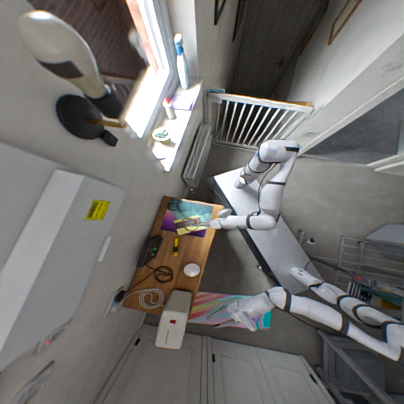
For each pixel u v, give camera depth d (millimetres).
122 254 658
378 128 1928
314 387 1193
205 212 937
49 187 201
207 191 1779
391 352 385
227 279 1605
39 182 192
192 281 866
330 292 744
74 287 273
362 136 1908
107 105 226
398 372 1455
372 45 780
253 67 2713
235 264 1632
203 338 1471
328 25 1409
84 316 523
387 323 420
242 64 2689
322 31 1509
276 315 1543
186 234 913
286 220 1717
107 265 567
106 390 940
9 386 330
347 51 981
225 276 1610
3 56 187
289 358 1423
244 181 953
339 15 1225
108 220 309
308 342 1500
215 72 1316
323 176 1812
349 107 1023
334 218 1721
